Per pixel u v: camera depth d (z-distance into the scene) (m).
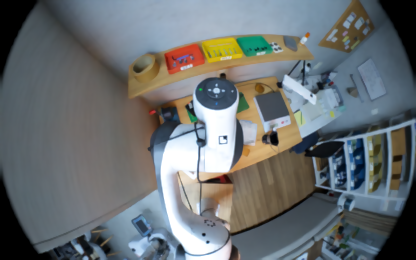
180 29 0.345
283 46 0.421
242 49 0.399
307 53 0.419
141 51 0.376
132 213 1.412
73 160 0.162
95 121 0.278
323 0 0.159
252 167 1.555
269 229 1.097
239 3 0.272
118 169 0.331
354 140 0.759
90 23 0.154
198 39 0.418
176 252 0.237
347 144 0.807
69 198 0.110
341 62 0.770
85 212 0.134
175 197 0.208
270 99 0.801
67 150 0.151
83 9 0.095
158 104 0.855
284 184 1.484
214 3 0.265
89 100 0.259
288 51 0.415
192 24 0.337
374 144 0.445
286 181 1.492
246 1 0.263
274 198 1.447
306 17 0.301
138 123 0.584
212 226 0.202
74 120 0.190
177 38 0.382
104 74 0.345
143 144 0.578
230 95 0.184
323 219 0.707
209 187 0.904
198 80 0.726
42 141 0.080
